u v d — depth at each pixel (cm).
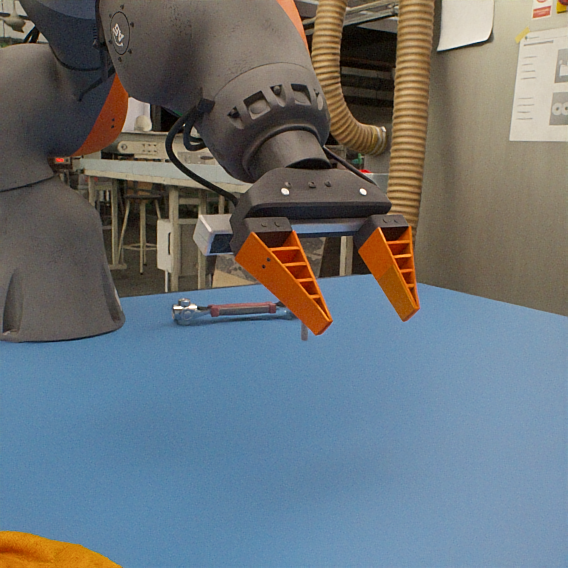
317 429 69.7
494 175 196.4
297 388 82.1
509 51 188.6
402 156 204.6
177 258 386.1
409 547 48.8
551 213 181.3
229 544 48.3
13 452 61.9
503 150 193.0
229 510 53.0
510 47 188.2
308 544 48.7
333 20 247.5
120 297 132.6
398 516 53.0
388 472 60.5
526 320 123.6
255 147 48.2
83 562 43.7
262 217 44.1
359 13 988.5
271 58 48.3
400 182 204.8
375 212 49.7
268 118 47.3
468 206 205.6
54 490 55.2
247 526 50.8
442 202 214.6
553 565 47.2
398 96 205.9
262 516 52.3
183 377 84.7
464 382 86.7
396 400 79.1
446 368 92.4
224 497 55.0
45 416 70.6
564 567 47.0
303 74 49.0
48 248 98.7
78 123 98.5
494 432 70.6
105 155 514.3
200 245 53.4
